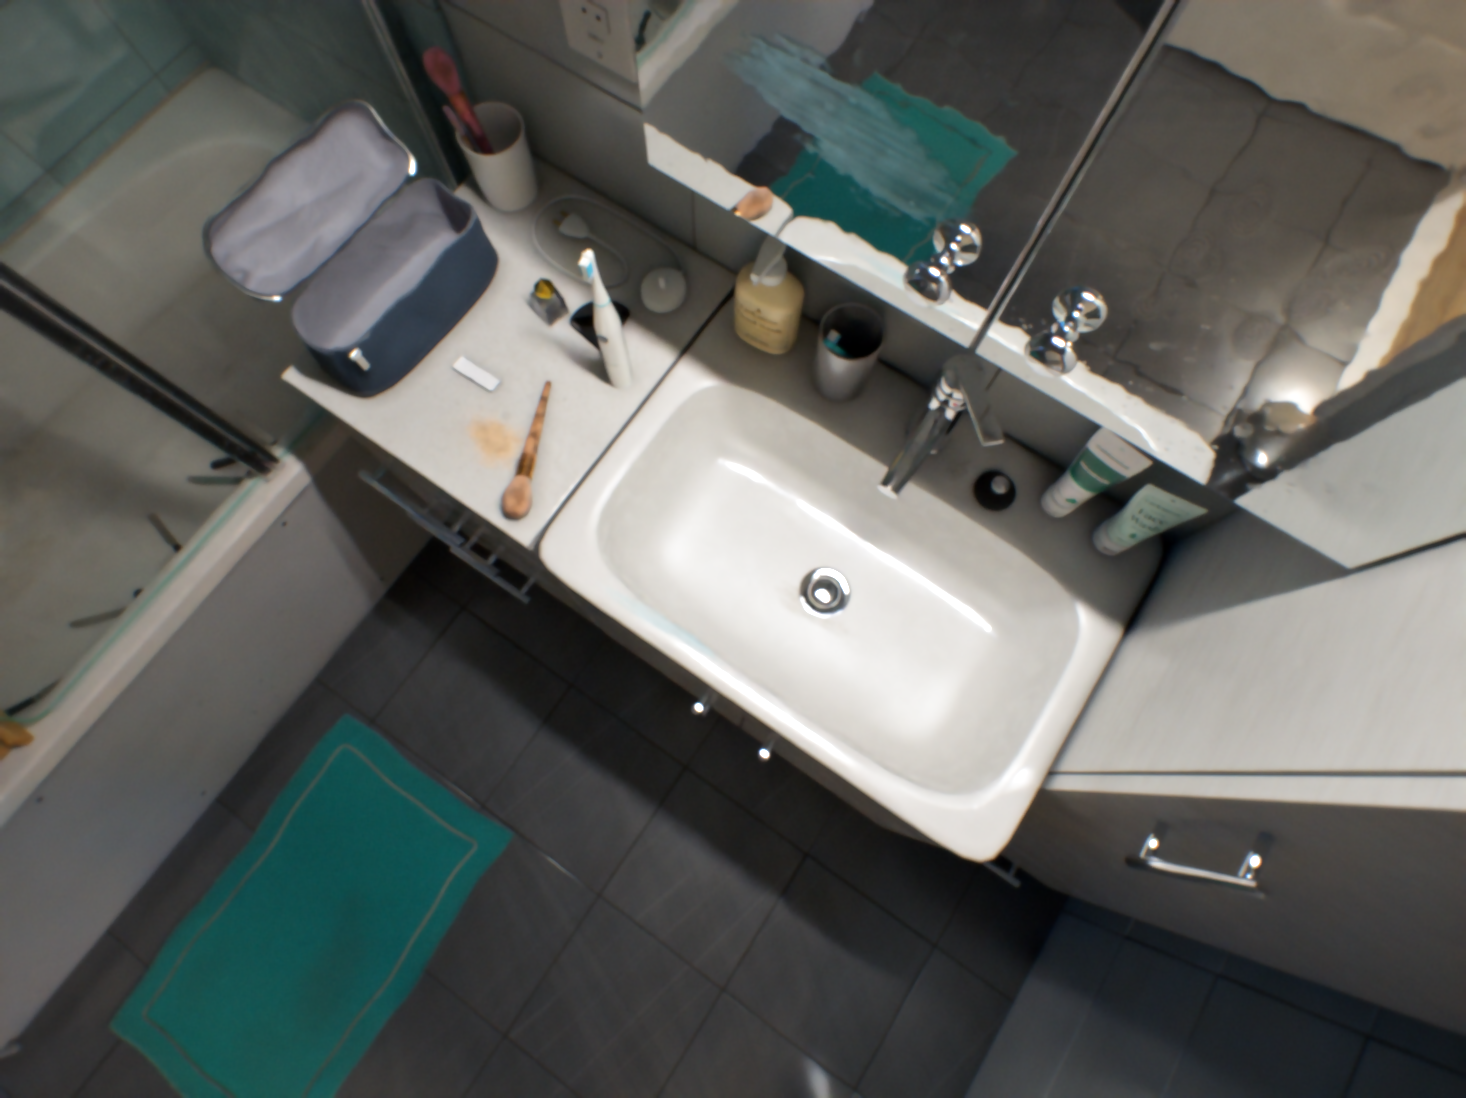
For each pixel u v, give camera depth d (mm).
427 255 963
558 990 1495
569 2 726
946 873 1555
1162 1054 1055
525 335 936
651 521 990
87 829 1260
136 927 1523
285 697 1546
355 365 848
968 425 906
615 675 1661
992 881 1551
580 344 933
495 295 951
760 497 1025
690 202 898
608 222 981
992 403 874
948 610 983
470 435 900
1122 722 720
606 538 904
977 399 743
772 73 463
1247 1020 959
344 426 1024
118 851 1364
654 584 981
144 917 1528
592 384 919
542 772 1605
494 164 904
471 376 916
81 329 812
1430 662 415
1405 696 417
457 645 1677
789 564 1003
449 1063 1460
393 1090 1448
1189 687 643
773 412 938
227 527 1162
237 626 1294
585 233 965
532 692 1650
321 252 856
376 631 1686
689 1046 1470
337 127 842
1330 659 495
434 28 897
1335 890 534
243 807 1585
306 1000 1482
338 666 1665
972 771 856
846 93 443
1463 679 388
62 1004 1486
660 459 947
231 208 789
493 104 913
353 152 862
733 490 1025
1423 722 395
